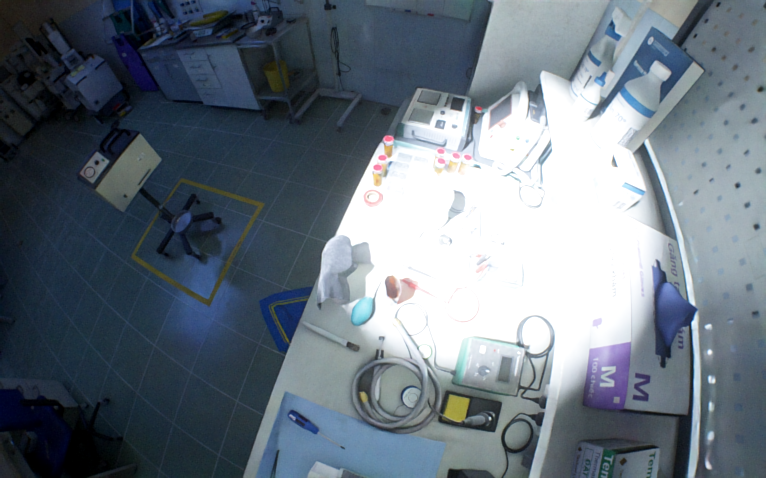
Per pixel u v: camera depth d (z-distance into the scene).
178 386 1.234
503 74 1.055
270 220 1.820
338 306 0.692
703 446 0.145
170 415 1.136
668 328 0.179
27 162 2.214
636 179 0.292
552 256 0.787
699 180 0.272
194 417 1.161
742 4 0.137
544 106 0.783
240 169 2.039
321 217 1.848
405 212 0.836
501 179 0.924
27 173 2.080
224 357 1.364
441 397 0.592
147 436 1.031
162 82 2.211
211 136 2.242
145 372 1.232
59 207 1.791
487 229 0.822
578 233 0.318
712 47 0.213
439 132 0.998
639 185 0.286
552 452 0.195
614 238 0.261
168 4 1.671
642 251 0.232
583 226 0.324
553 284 0.742
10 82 1.881
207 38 1.654
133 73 2.202
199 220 1.670
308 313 0.678
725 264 0.205
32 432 0.527
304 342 0.641
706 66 0.235
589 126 0.442
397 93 2.338
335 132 2.262
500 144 0.943
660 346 0.191
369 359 0.632
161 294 1.500
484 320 0.688
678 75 0.239
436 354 0.644
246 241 1.734
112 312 1.380
